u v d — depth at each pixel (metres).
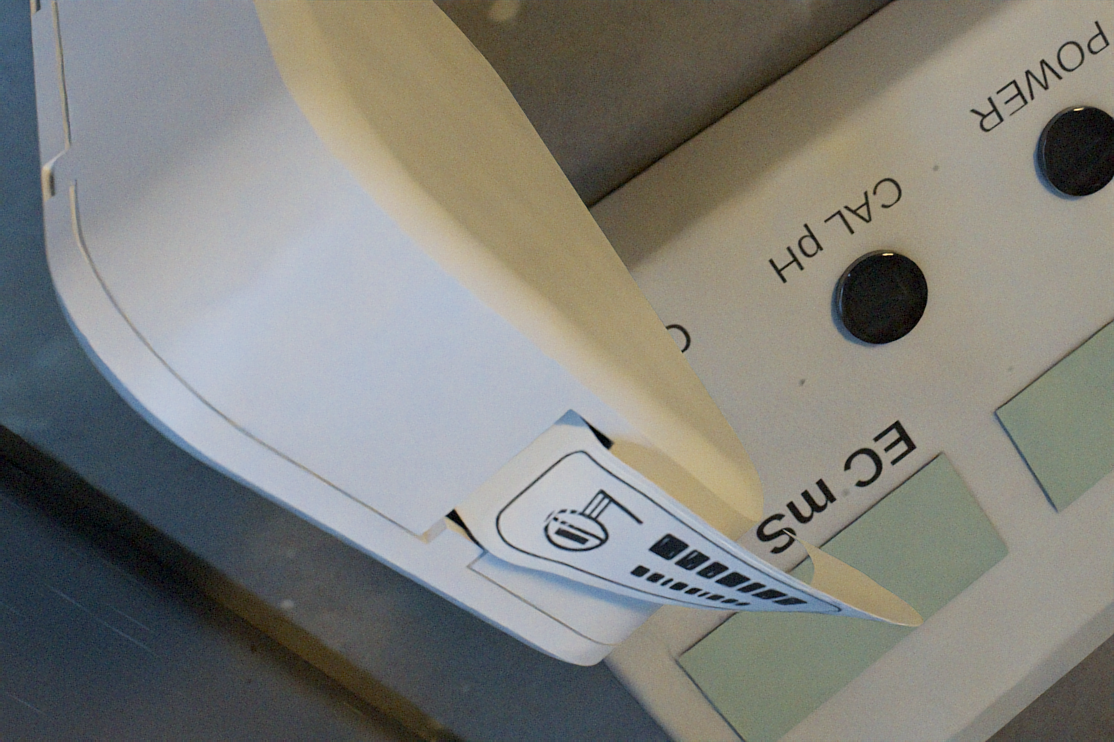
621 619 0.138
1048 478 0.284
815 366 0.260
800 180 0.251
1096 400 0.285
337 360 0.105
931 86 0.258
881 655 0.277
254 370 0.103
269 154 0.104
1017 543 0.286
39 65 0.130
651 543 0.126
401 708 0.307
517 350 0.114
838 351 0.261
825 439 0.264
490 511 0.122
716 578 0.130
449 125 0.143
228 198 0.103
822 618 0.270
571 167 0.262
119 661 0.247
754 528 0.262
